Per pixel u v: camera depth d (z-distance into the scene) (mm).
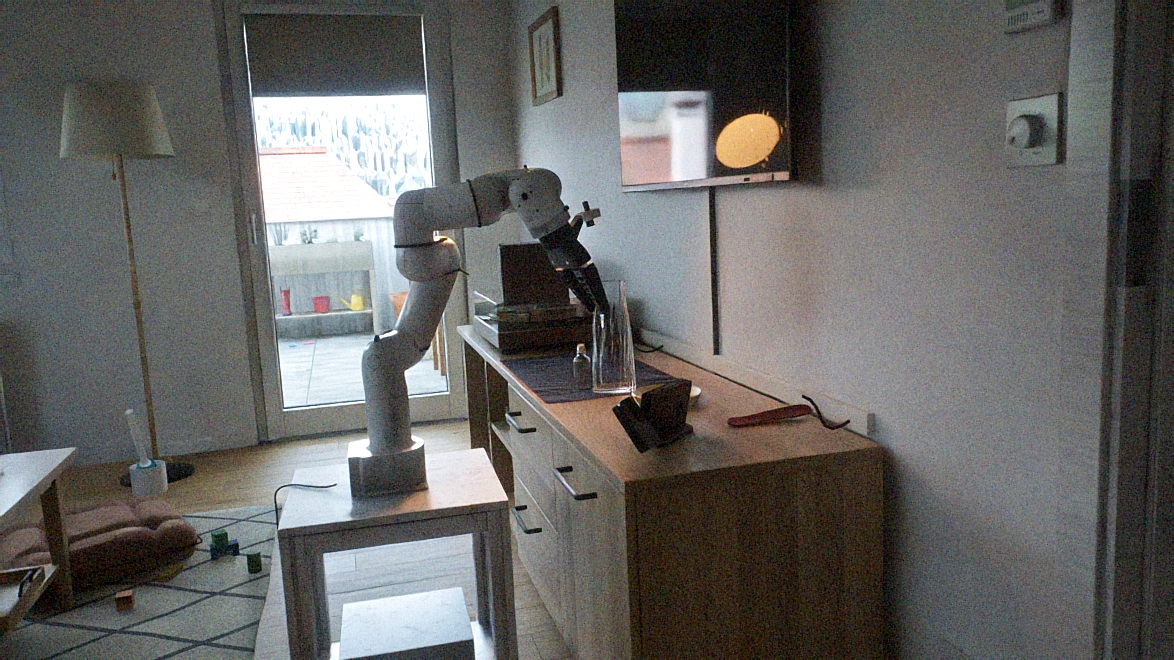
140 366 3858
